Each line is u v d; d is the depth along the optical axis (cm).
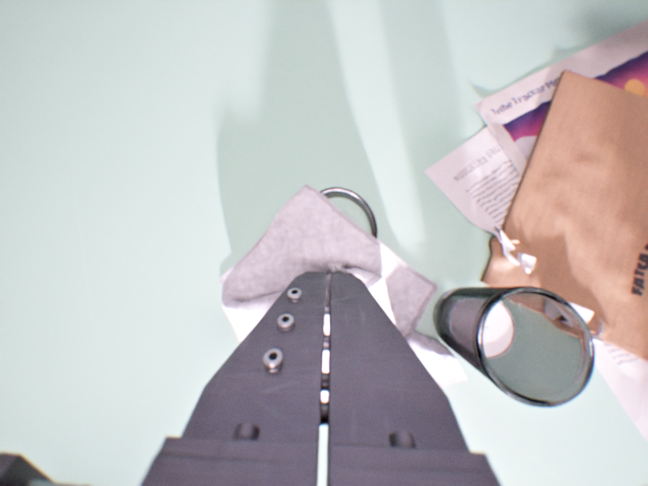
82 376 18.5
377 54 22.5
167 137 22.4
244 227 20.0
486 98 20.5
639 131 18.6
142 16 25.8
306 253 16.9
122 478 16.9
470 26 22.4
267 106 22.2
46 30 26.5
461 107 20.7
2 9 27.9
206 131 22.2
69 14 26.8
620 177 18.0
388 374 7.0
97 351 18.8
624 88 19.9
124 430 17.5
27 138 23.6
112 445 17.4
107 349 18.8
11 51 26.3
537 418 15.8
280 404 6.2
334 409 6.1
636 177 17.9
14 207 22.1
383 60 22.3
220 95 22.9
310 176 20.5
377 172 20.1
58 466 17.3
